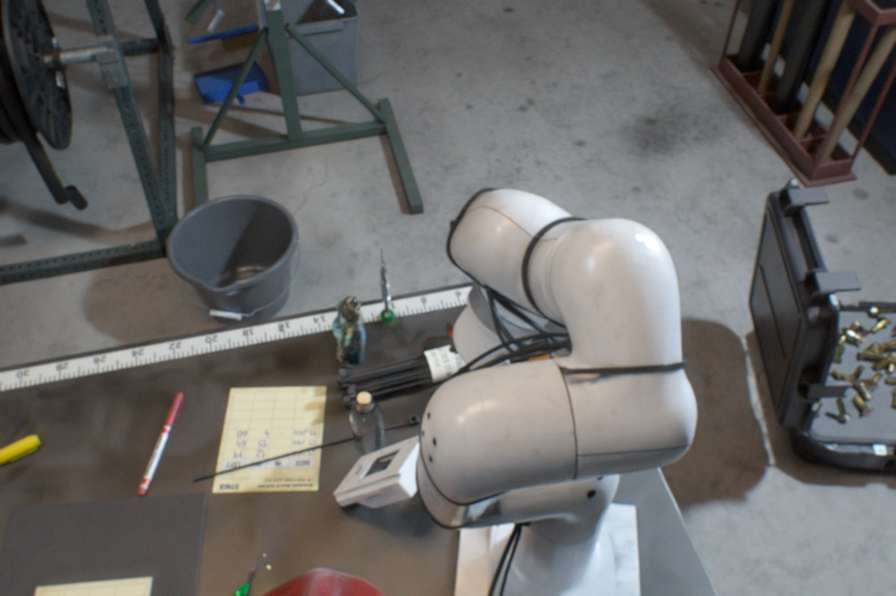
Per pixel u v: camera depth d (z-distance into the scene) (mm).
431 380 1088
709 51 3193
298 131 2788
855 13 2700
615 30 3308
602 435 506
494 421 503
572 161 2771
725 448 2028
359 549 950
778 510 1915
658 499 984
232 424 1065
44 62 2046
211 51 3266
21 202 2689
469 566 924
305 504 989
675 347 515
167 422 1059
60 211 2657
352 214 2620
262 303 2235
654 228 2549
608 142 2834
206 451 1041
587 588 829
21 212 2657
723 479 1971
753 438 2045
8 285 2444
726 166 2737
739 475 1977
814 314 1624
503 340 710
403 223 2587
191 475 1018
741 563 1832
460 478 517
